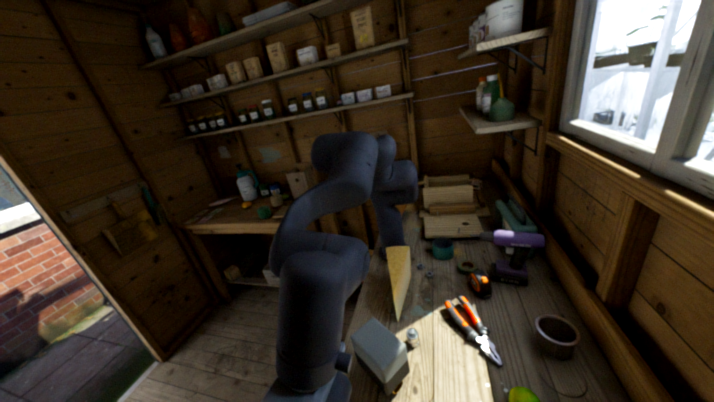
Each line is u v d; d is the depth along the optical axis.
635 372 0.455
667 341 0.461
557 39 0.700
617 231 0.509
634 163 0.495
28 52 1.287
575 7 0.659
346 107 1.422
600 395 0.483
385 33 1.427
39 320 2.146
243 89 1.763
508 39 0.758
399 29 1.363
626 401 0.468
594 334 0.574
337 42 1.518
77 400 1.649
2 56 1.208
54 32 1.381
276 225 1.570
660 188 0.408
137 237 1.631
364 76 1.559
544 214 0.916
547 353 0.560
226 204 2.074
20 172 1.212
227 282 2.152
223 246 2.367
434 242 0.950
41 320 2.157
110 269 1.553
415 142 1.606
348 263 0.291
